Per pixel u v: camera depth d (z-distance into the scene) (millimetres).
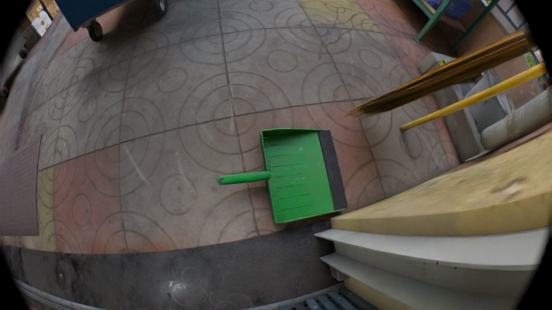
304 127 597
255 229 501
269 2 786
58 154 484
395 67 734
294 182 542
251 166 548
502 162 206
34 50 651
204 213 500
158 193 501
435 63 643
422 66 722
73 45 653
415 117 662
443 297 126
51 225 402
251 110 597
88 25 523
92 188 475
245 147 562
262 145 530
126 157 518
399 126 638
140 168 514
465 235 129
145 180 506
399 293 184
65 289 337
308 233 508
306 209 523
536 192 50
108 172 497
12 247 284
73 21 422
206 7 747
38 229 378
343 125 612
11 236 302
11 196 361
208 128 569
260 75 639
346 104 638
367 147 599
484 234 104
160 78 608
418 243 179
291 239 500
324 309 409
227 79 624
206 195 514
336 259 430
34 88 551
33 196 406
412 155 610
